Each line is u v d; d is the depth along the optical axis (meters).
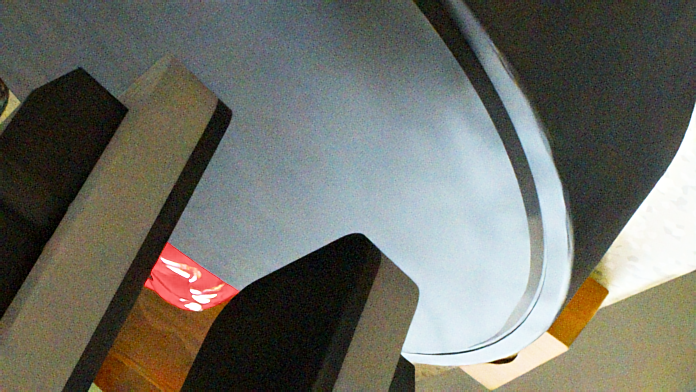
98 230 0.068
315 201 0.114
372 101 0.090
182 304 0.300
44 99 0.073
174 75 0.075
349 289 0.081
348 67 0.088
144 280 0.069
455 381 0.566
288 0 0.086
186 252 0.159
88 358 0.065
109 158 0.071
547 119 0.078
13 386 0.062
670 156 0.099
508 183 0.086
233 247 0.143
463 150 0.086
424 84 0.083
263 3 0.089
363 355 0.079
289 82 0.097
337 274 0.084
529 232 0.090
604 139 0.084
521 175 0.084
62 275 0.066
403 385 0.087
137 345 0.425
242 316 0.095
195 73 0.108
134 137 0.072
